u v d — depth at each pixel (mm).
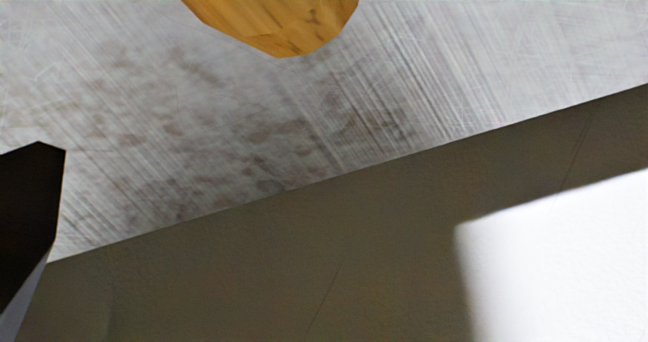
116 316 425
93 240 367
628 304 386
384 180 421
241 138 343
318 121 342
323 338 405
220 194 359
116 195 353
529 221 404
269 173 355
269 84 329
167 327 419
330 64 326
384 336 401
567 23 327
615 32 332
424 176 418
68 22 304
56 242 365
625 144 406
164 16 307
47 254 74
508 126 417
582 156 407
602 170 404
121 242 435
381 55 326
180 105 330
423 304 402
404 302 403
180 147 342
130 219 362
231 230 427
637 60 341
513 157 413
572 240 398
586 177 405
